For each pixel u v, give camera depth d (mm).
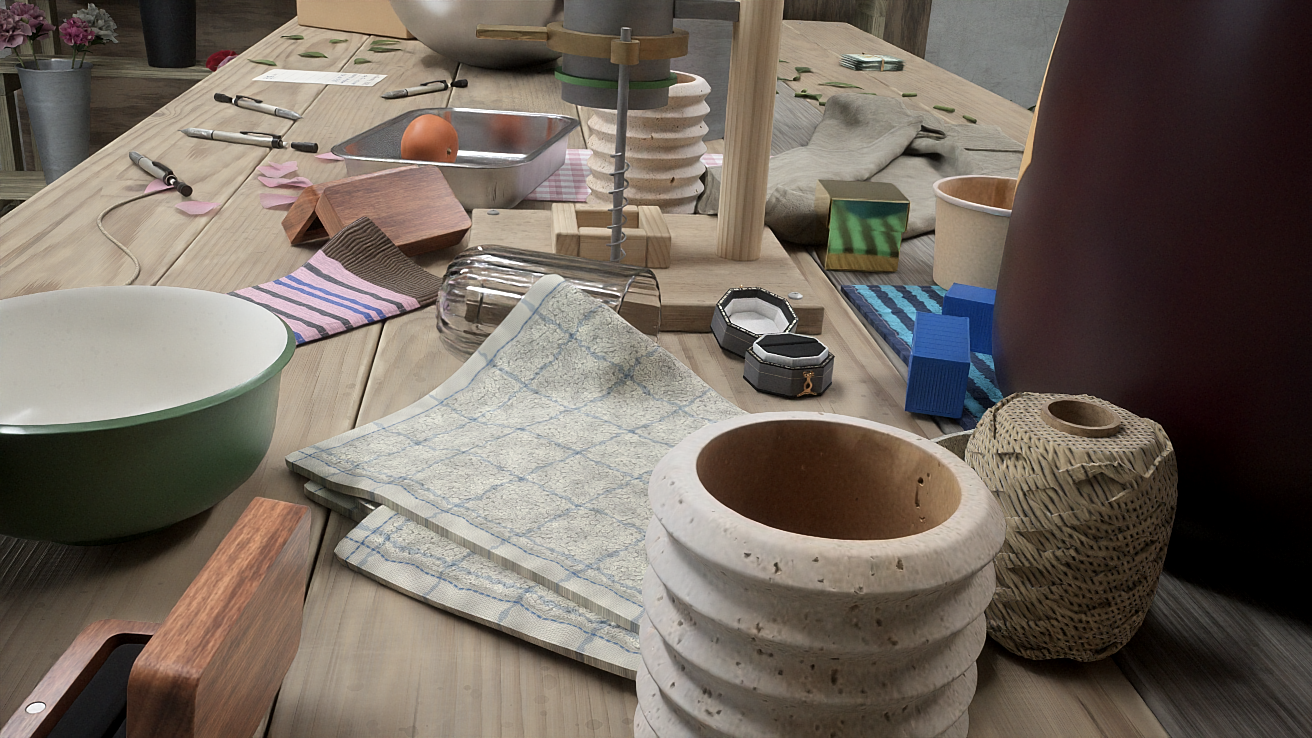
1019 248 518
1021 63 4381
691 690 301
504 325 589
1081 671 421
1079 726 392
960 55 4349
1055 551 396
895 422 609
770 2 730
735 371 660
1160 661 429
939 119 1304
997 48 4352
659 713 316
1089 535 393
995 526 296
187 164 1023
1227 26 408
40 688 349
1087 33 472
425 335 684
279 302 703
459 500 476
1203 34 415
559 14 1493
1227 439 432
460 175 911
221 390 525
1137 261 444
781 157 1136
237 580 319
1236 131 409
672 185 896
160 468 424
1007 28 4329
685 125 885
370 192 793
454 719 379
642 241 755
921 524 332
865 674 284
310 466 513
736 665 288
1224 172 413
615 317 574
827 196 830
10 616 415
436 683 395
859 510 347
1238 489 435
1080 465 389
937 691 300
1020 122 1441
